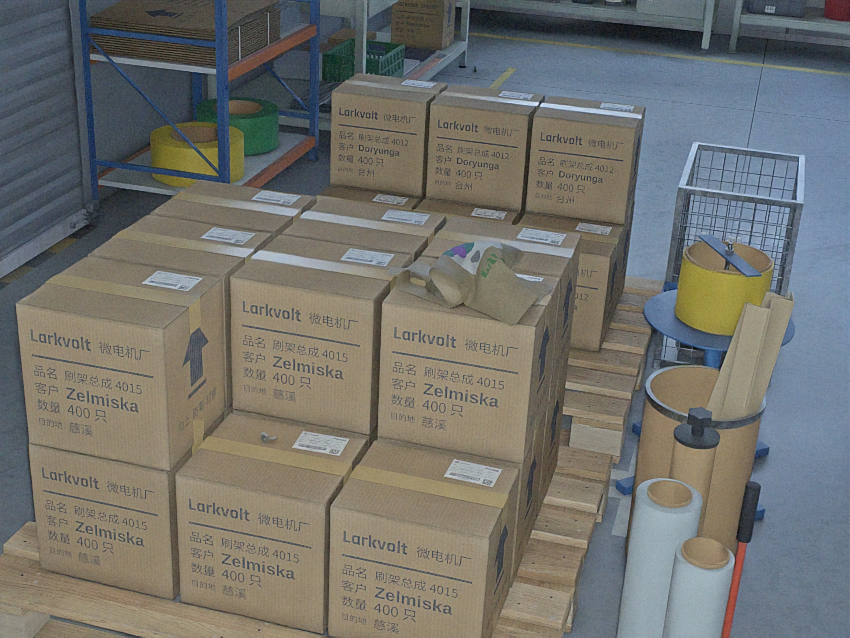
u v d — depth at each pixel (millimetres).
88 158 4760
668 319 3151
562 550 2763
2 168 4251
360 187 3984
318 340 2522
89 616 2484
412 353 2470
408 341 2461
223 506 2406
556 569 2698
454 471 2463
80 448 2453
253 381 2606
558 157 3764
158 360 2317
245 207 2890
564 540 2816
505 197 3860
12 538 2707
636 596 2388
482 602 2323
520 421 2462
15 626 2557
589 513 2942
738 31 8597
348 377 2534
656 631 2399
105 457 2445
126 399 2374
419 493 2387
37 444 2483
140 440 2404
